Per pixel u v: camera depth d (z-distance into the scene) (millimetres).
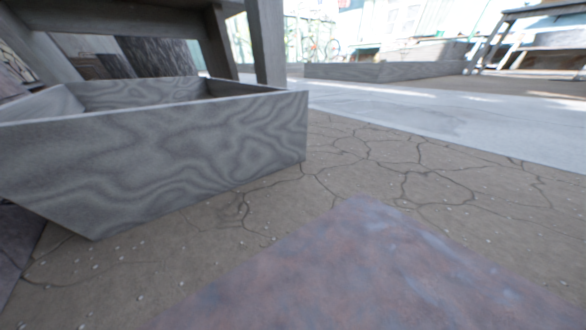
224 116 204
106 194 177
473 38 3362
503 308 142
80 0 533
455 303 145
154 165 189
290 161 329
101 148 154
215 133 210
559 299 146
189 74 1349
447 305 144
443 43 2024
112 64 1478
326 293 152
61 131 135
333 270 168
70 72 635
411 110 706
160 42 1136
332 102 858
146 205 209
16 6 484
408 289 154
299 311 141
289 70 3113
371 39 4980
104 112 146
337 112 689
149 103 503
